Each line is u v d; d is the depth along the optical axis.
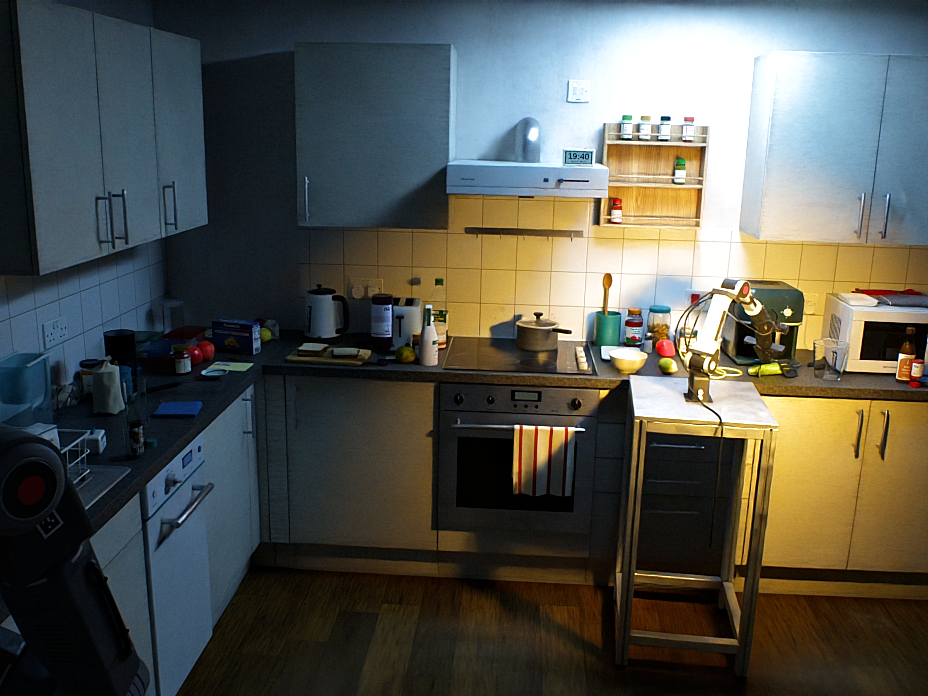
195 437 2.671
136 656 1.034
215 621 3.225
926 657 3.103
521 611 3.366
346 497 3.485
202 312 3.941
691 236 3.707
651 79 3.573
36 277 2.825
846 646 3.167
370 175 3.415
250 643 3.114
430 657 3.059
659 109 3.600
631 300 3.790
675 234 3.710
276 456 3.463
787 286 3.494
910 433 3.269
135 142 2.802
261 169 3.768
